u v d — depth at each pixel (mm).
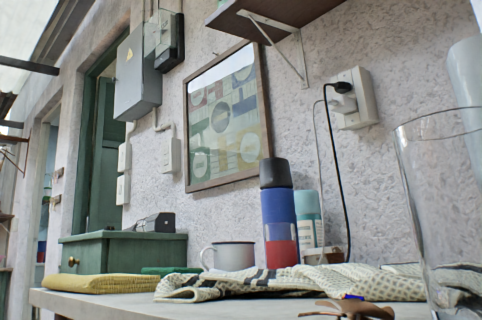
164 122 1610
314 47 1013
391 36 834
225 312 350
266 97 1108
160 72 1663
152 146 1659
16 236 3529
